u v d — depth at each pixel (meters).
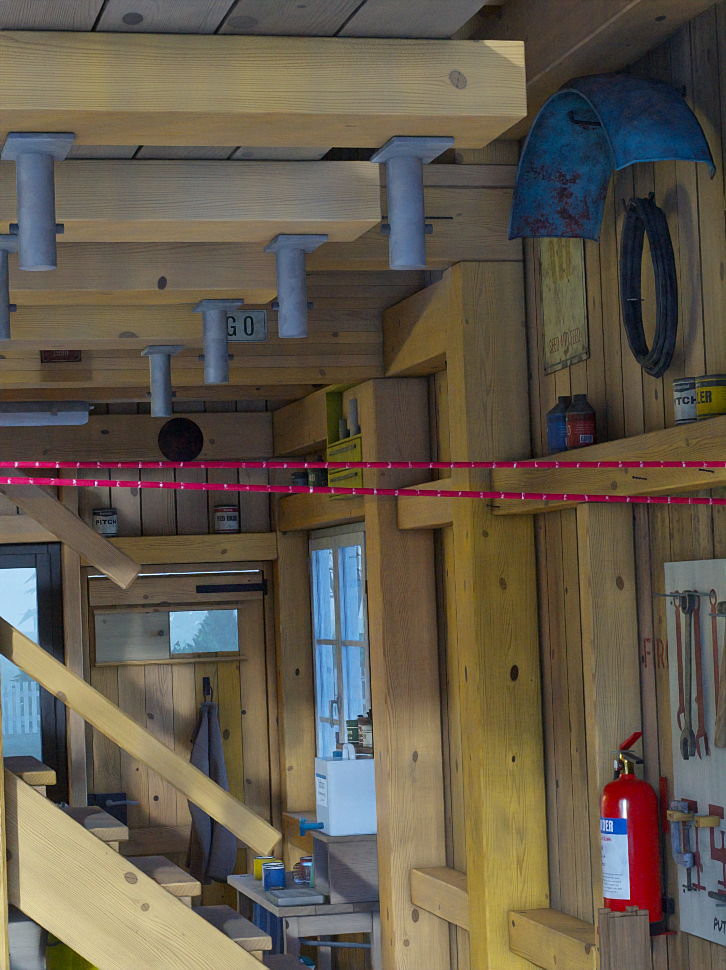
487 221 6.726
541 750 6.674
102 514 9.699
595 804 5.842
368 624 8.161
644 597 5.832
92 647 9.787
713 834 5.305
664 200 5.626
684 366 5.525
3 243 3.502
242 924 6.999
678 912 5.656
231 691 9.916
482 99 2.747
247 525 9.964
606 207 6.039
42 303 4.280
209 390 9.126
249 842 6.670
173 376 7.649
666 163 5.607
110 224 3.425
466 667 6.748
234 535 9.809
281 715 9.858
